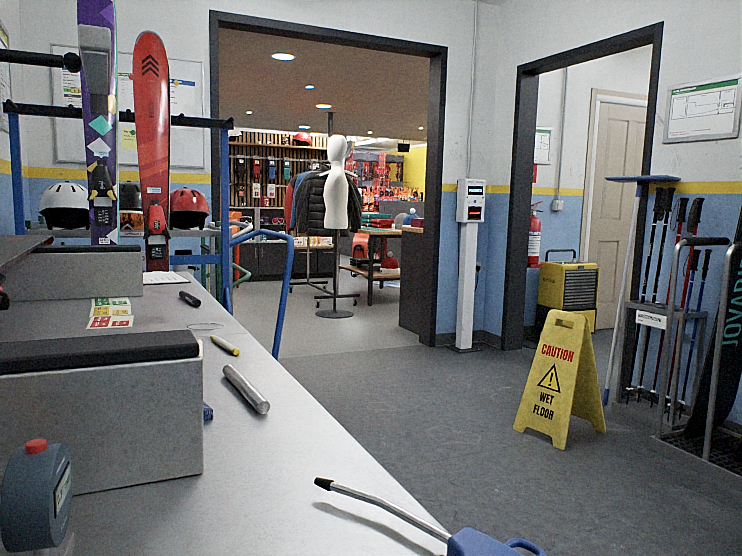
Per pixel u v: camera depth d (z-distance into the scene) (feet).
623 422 9.799
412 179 50.754
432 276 14.238
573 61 12.249
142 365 1.480
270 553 1.244
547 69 13.043
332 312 18.162
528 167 13.816
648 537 6.422
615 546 6.237
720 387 8.471
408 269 16.136
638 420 9.848
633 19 10.525
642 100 16.344
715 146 9.189
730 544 6.328
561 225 15.783
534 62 12.941
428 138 14.179
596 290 15.087
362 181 49.202
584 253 16.216
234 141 24.330
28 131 10.299
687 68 9.584
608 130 16.075
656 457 8.469
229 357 2.736
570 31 11.950
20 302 3.942
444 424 9.513
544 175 15.301
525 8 13.193
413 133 34.623
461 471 7.876
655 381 10.045
